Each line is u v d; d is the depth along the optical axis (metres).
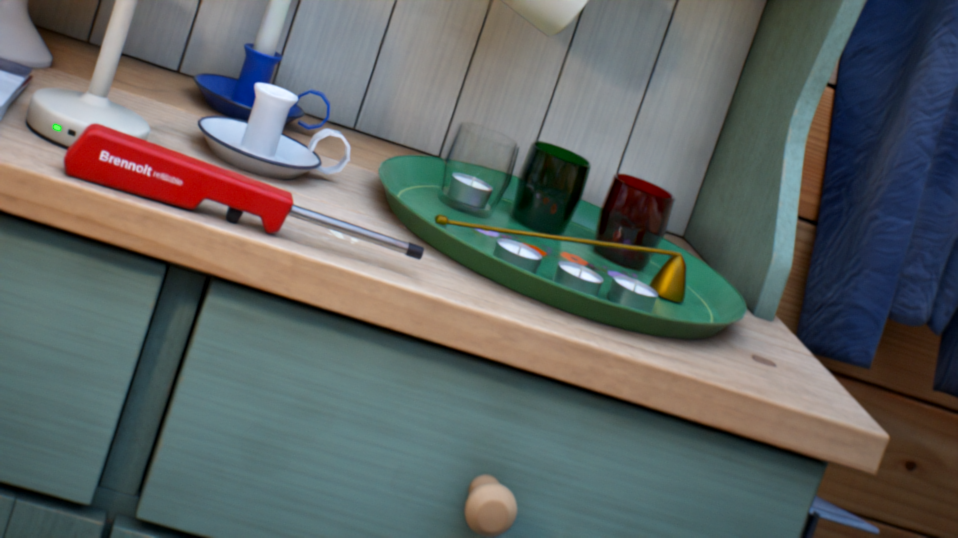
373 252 1.091
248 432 1.065
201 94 1.385
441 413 1.082
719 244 1.434
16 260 1.025
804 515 1.132
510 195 1.411
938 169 1.418
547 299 1.114
